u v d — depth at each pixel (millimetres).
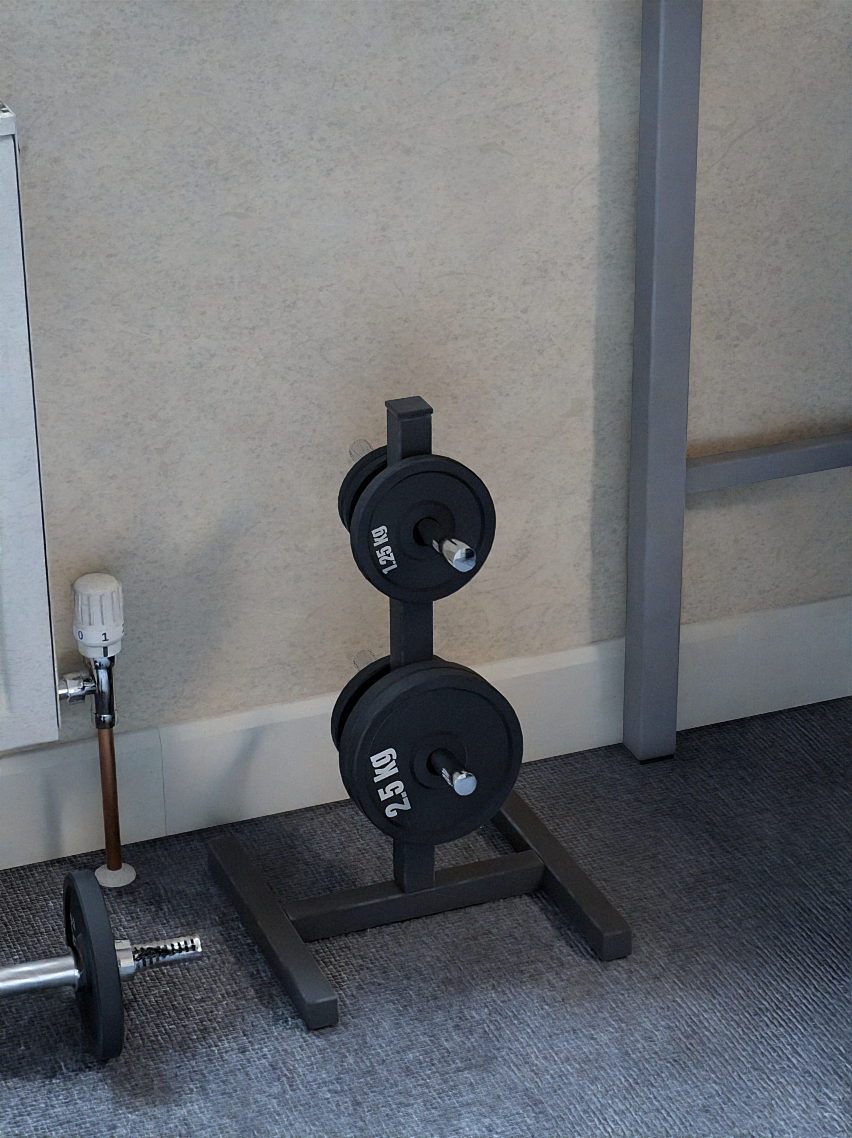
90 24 2399
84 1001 2443
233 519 2650
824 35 2678
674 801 2805
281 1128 2319
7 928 2601
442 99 2553
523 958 2548
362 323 2617
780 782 2838
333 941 2576
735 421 2822
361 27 2495
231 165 2502
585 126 2620
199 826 2760
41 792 2676
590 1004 2480
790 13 2654
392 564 2406
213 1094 2363
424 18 2514
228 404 2598
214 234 2523
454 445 2709
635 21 2595
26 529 2459
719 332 2771
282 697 2753
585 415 2752
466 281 2640
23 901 2643
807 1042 2425
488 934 2585
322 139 2525
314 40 2483
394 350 2641
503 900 2638
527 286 2667
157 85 2445
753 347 2794
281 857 2712
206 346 2565
